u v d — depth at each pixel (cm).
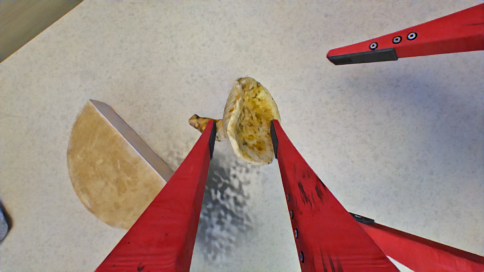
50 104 25.1
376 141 20.5
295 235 8.9
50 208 23.6
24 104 25.6
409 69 20.9
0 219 22.8
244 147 14.6
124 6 25.6
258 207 21.0
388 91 20.9
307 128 21.4
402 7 21.7
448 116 20.0
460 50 9.6
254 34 23.2
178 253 7.4
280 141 13.3
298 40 22.5
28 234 23.5
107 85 24.6
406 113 20.4
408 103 20.5
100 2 26.0
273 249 20.4
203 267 20.9
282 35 22.8
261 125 17.0
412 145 20.1
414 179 19.7
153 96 23.7
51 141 24.6
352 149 20.6
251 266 20.4
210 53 23.5
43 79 25.7
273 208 20.8
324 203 9.0
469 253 8.3
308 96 21.7
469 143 19.5
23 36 27.1
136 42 24.8
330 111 21.3
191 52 23.8
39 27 27.3
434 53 10.2
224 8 24.0
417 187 19.6
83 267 22.4
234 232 21.0
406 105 20.5
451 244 18.7
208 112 22.8
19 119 25.4
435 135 19.9
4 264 23.4
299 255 8.5
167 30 24.5
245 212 21.1
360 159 20.4
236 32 23.5
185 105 23.2
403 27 21.4
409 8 21.6
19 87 25.9
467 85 20.1
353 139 20.7
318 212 8.7
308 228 8.1
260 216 20.9
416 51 10.3
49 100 25.2
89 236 22.7
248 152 14.5
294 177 10.5
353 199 20.1
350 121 21.0
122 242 7.8
